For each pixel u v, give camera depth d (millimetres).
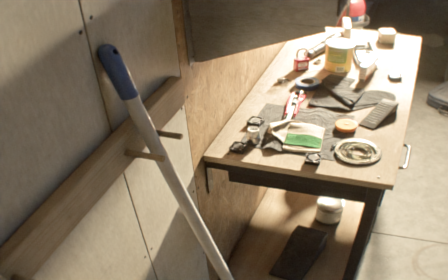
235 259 1669
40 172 626
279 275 1590
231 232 1613
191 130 1080
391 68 1505
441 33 3602
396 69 1499
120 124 790
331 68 1484
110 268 869
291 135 1210
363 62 1420
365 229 1207
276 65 1535
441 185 2210
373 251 1910
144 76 825
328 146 1188
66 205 656
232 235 1635
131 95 719
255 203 1834
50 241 637
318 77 1466
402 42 1661
